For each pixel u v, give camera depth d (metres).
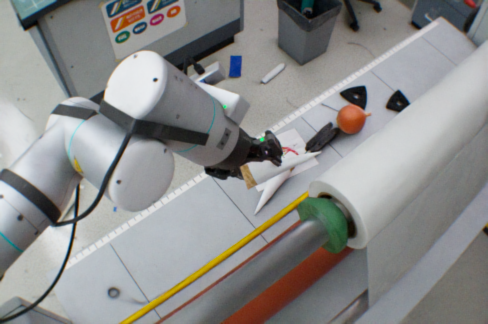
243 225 0.990
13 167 0.521
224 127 0.584
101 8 1.694
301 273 0.787
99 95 2.090
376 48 2.536
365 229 0.535
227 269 0.935
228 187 1.042
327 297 0.896
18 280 1.782
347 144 1.103
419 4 2.463
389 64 1.257
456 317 1.667
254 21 2.654
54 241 1.893
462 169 0.663
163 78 0.471
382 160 0.562
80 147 0.524
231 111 0.585
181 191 1.037
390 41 2.575
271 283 0.517
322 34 2.297
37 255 1.853
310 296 0.899
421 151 0.572
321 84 2.372
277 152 0.717
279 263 0.516
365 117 1.078
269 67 2.440
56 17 1.571
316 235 0.535
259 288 0.507
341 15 2.699
